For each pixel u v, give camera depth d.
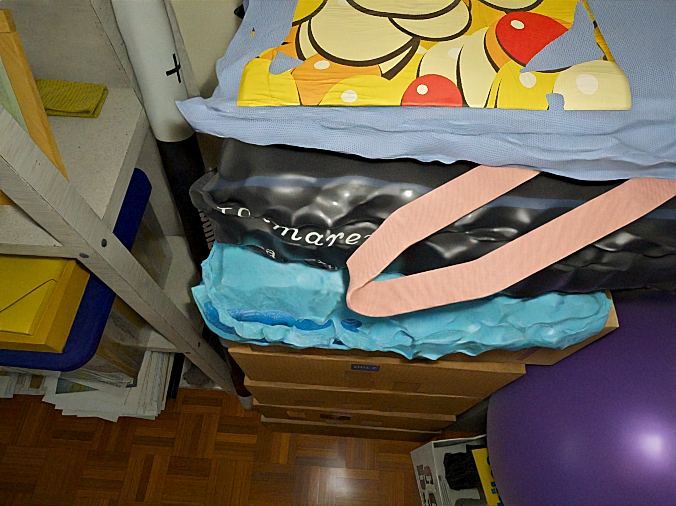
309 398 0.933
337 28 0.326
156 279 1.074
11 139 0.435
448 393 0.829
